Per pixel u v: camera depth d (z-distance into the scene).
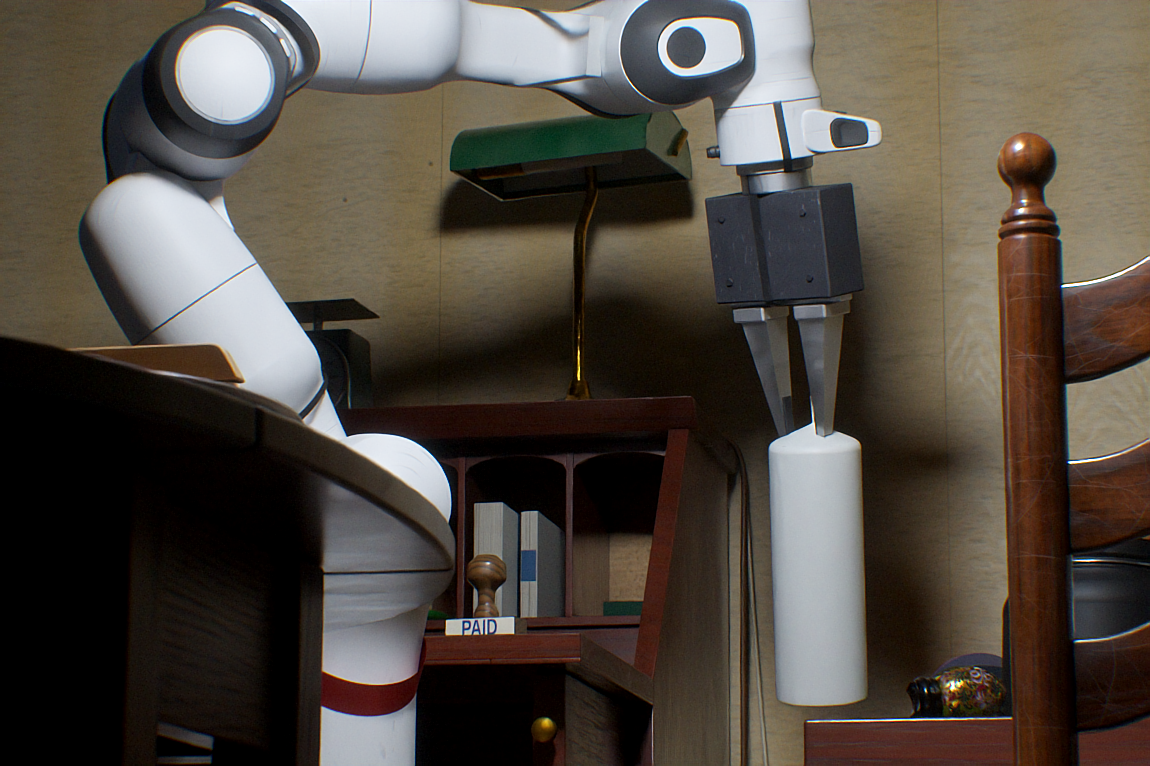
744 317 2.478
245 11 2.241
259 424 1.246
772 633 3.048
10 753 1.523
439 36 2.301
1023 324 1.944
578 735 2.369
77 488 1.278
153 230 2.181
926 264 3.094
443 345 3.176
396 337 3.188
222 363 1.685
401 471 2.135
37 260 3.285
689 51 2.367
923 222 3.104
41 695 1.262
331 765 2.154
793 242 2.426
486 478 2.997
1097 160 3.082
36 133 3.315
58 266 3.278
